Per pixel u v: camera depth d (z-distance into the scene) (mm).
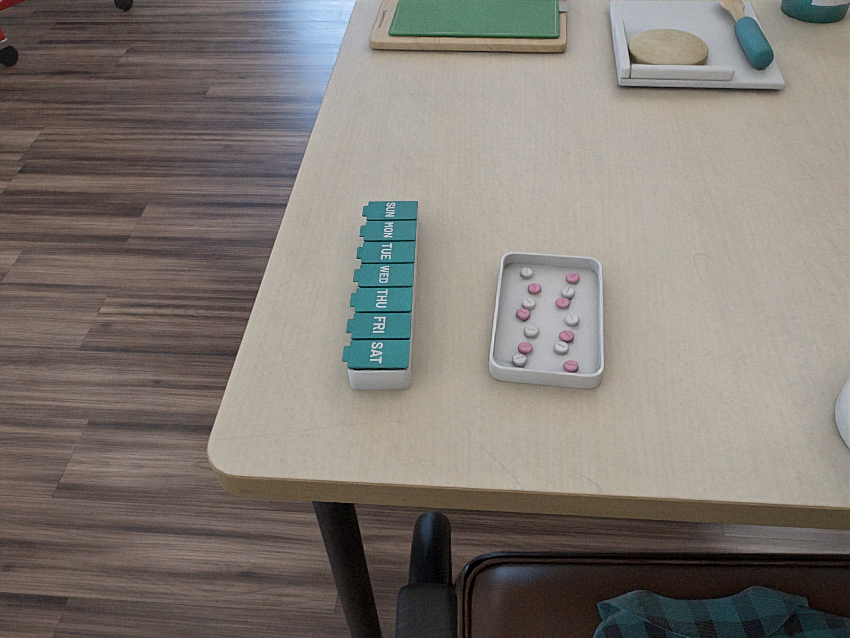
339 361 612
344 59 970
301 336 633
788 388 574
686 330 620
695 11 995
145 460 1431
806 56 928
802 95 865
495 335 608
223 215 1950
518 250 698
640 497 516
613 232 710
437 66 947
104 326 1685
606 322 630
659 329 622
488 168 790
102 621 1218
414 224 688
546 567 778
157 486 1390
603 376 590
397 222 691
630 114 852
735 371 588
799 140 803
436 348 617
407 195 763
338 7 2800
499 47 959
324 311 652
